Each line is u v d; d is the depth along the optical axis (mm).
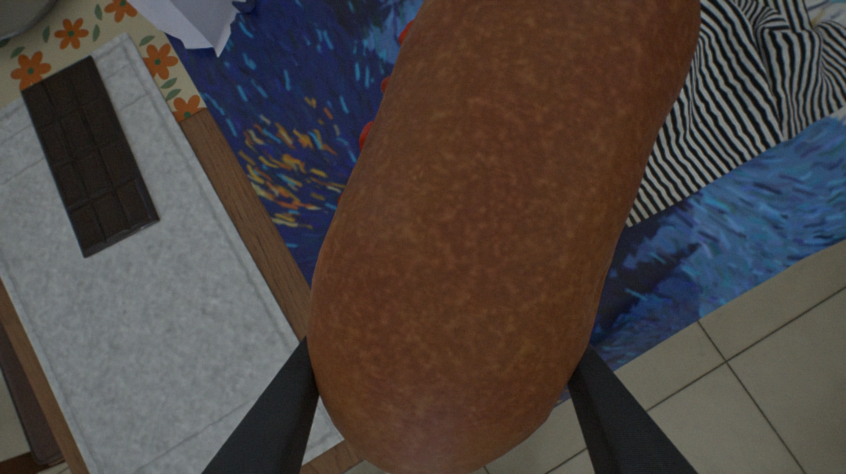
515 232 79
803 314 1049
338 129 395
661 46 83
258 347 378
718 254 365
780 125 350
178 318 386
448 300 79
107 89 415
